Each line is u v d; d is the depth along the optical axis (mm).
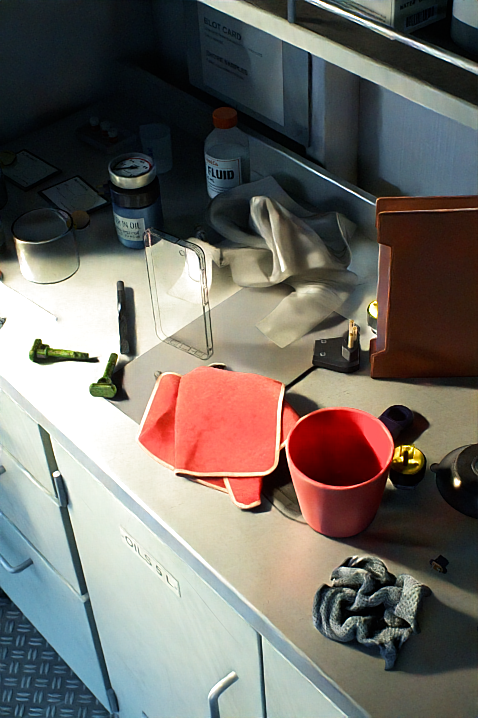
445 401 1219
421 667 975
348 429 1096
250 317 1338
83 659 1751
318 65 1411
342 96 1456
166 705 1491
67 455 1283
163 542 1173
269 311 1345
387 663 974
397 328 1197
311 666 985
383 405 1219
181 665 1343
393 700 952
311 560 1067
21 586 1845
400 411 1202
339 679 970
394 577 1022
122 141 1638
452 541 1076
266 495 1131
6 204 1552
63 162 1627
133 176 1381
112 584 1405
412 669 974
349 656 986
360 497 1024
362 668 977
